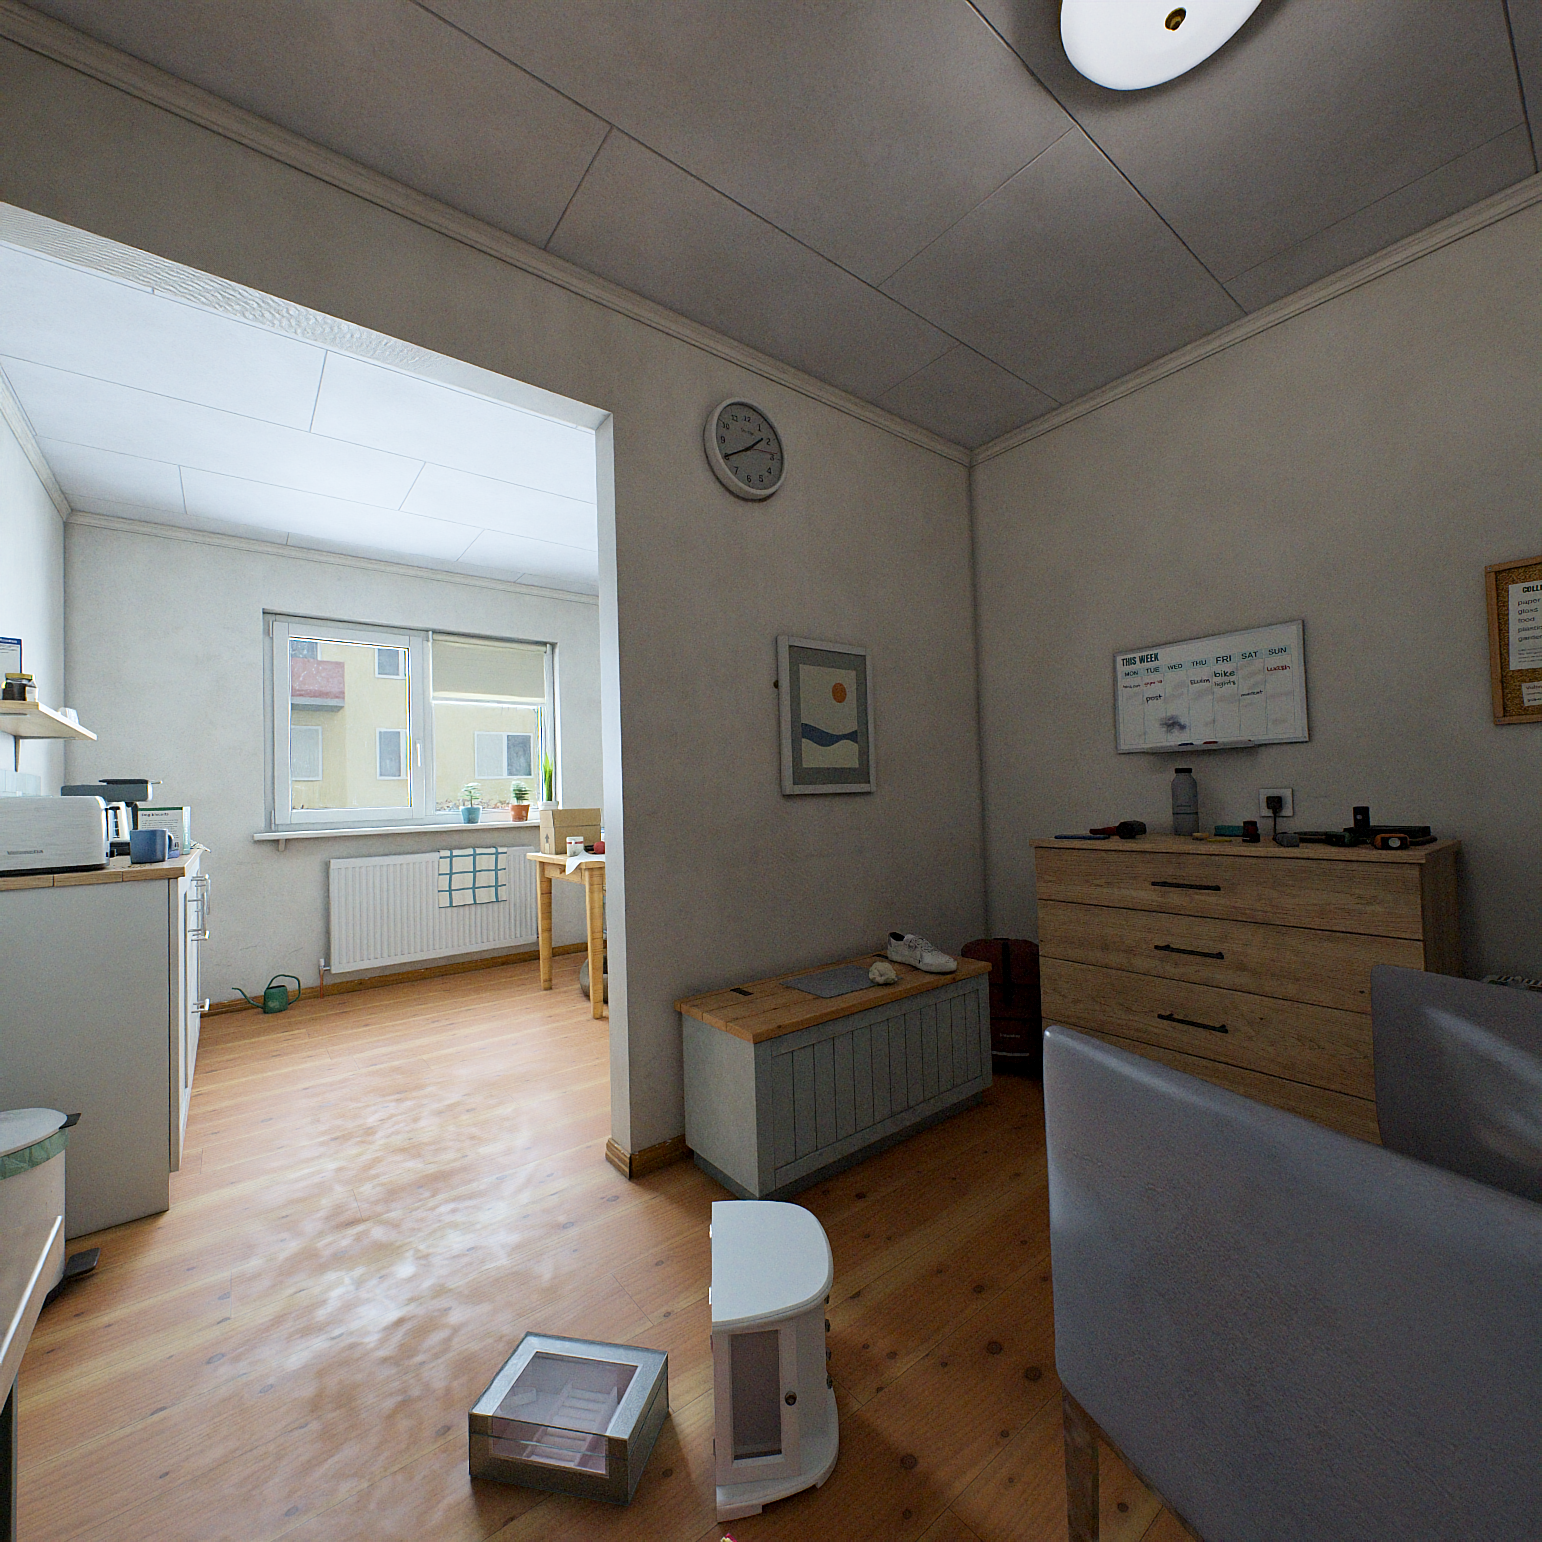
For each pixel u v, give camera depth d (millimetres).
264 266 1450
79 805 1742
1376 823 1925
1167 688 2338
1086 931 2104
